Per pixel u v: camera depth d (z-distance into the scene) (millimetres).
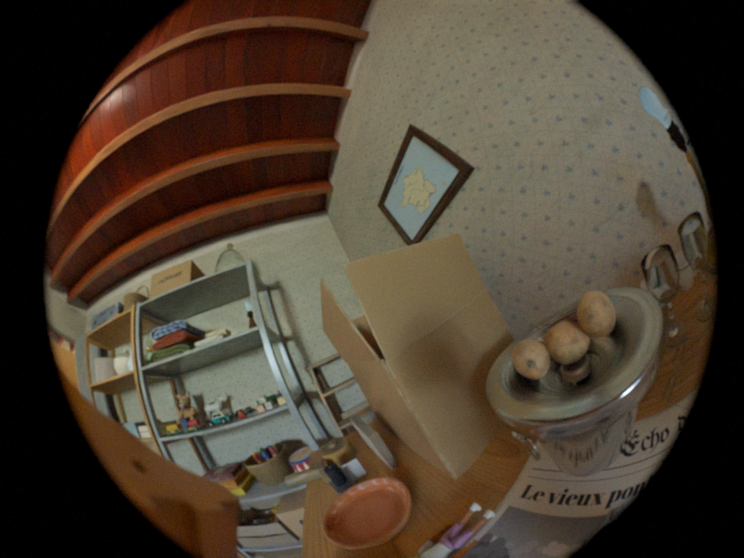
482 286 350
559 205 268
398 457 262
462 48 219
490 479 111
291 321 1180
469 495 101
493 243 469
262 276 1261
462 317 296
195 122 430
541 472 70
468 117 362
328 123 1003
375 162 825
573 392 66
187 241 1031
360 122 796
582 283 260
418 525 78
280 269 1347
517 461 113
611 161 111
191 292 718
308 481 219
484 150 378
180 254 1020
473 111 339
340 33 350
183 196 737
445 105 396
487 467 136
